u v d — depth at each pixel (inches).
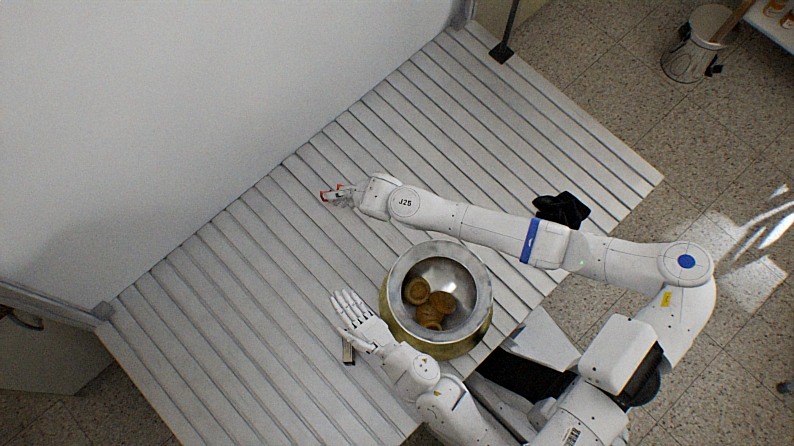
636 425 84.77
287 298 63.16
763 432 84.37
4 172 40.44
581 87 103.43
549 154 68.60
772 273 92.06
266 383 60.24
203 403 60.02
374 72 69.13
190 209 61.43
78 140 43.17
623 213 66.09
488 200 66.74
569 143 69.05
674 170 98.01
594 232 65.37
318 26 54.44
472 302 61.70
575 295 91.12
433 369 48.80
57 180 44.58
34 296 50.57
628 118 101.31
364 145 69.17
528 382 61.36
